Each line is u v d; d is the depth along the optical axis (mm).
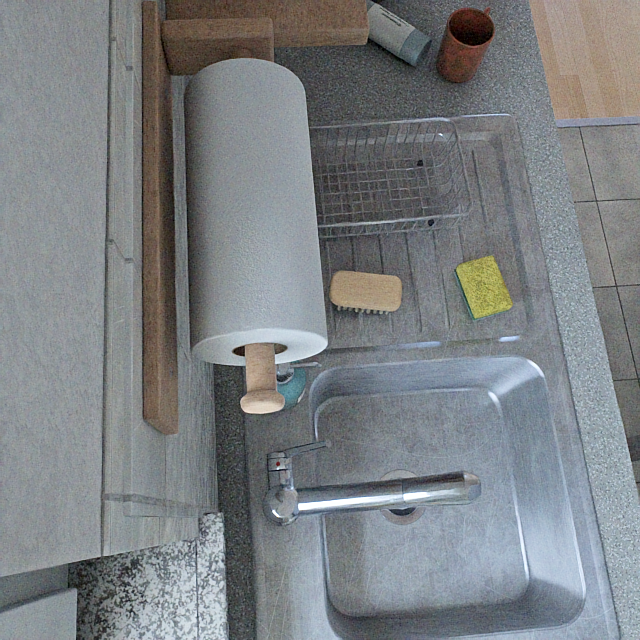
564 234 1070
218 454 934
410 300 1025
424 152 1108
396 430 1128
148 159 478
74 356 316
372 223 963
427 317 1018
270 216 469
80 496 312
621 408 1923
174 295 519
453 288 1035
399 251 1049
